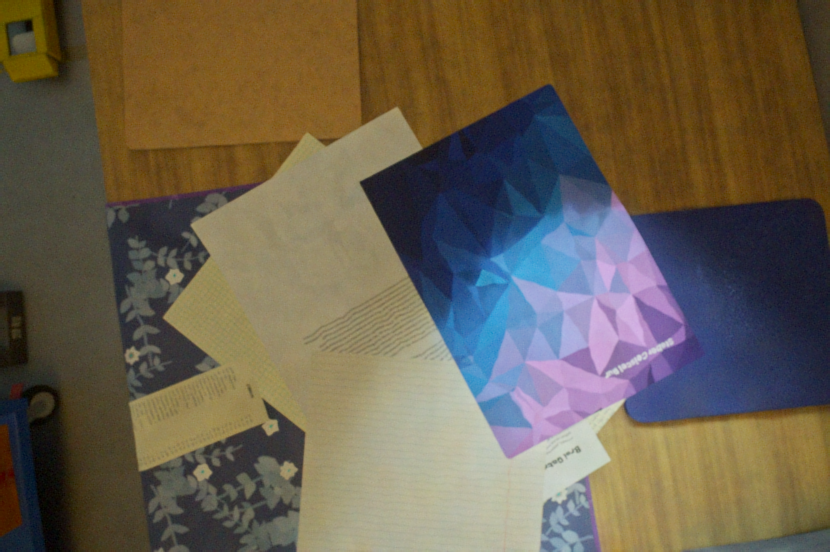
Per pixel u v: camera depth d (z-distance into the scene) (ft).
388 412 1.159
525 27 1.209
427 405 1.159
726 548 1.123
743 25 1.205
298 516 1.157
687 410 1.150
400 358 1.166
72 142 4.080
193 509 1.160
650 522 1.153
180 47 1.204
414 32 1.211
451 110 1.201
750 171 1.188
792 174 1.187
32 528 3.361
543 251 1.179
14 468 3.457
